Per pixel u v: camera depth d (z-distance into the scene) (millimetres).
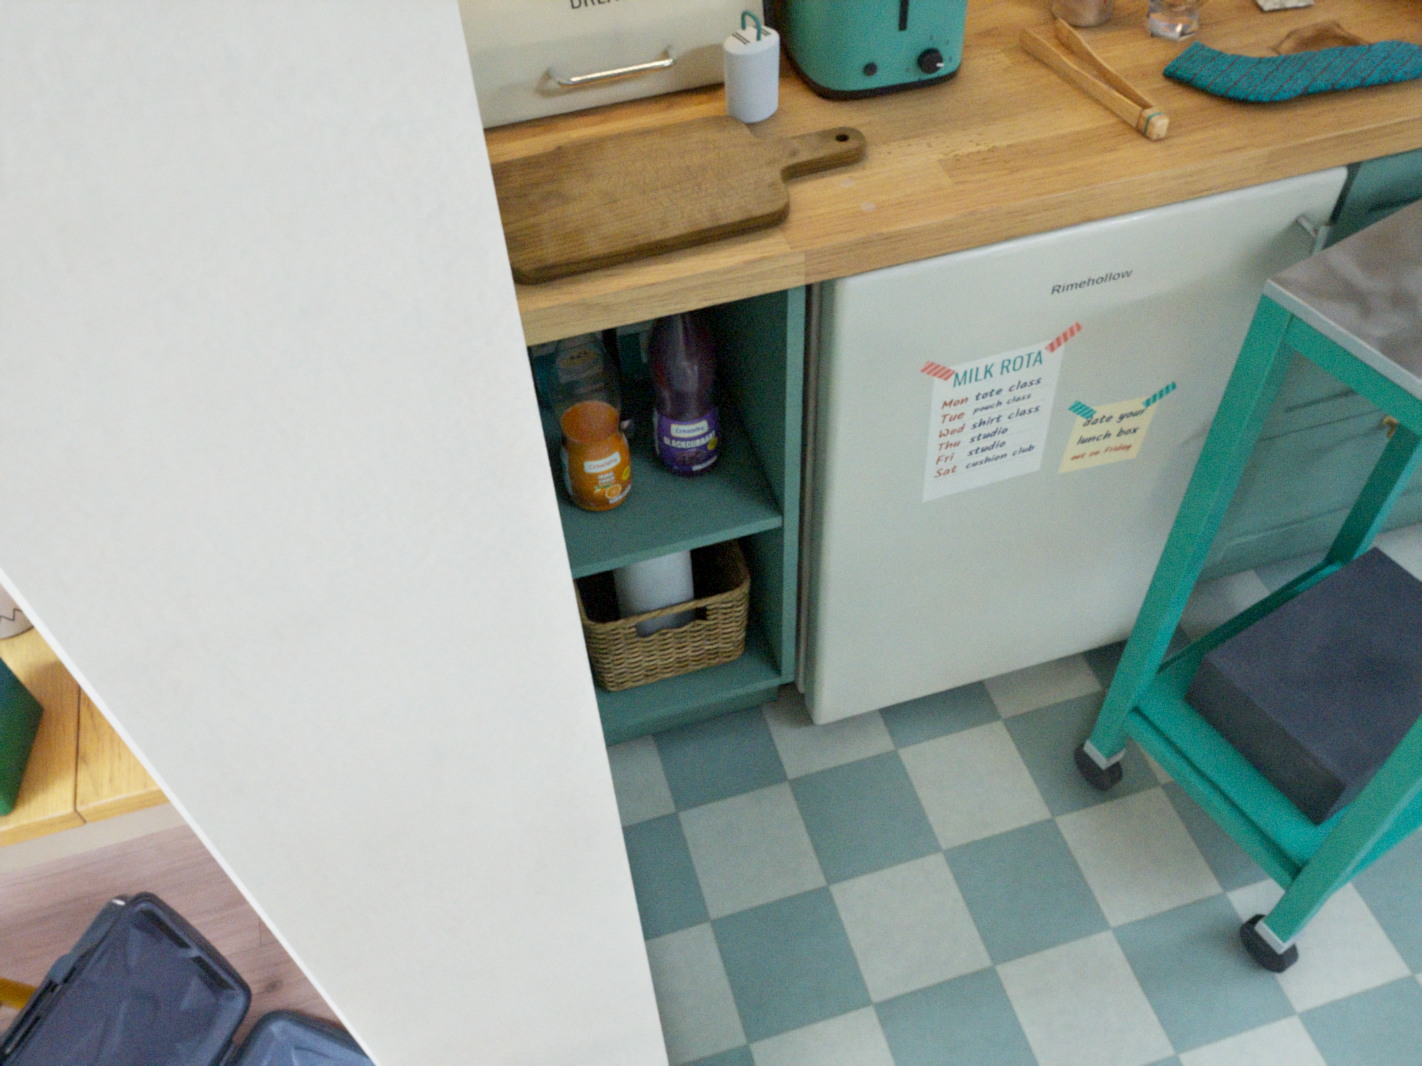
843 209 1131
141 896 1347
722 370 1574
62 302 219
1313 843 1453
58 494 250
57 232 210
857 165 1174
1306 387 1553
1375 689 1466
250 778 341
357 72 204
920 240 1127
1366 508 1634
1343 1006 1546
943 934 1624
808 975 1597
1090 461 1488
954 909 1645
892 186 1151
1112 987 1572
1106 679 1863
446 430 267
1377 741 1422
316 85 204
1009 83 1254
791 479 1387
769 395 1357
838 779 1774
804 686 1811
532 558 306
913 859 1692
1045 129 1200
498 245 236
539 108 1232
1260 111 1205
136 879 1718
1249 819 1490
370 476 271
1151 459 1523
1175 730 1555
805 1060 1530
